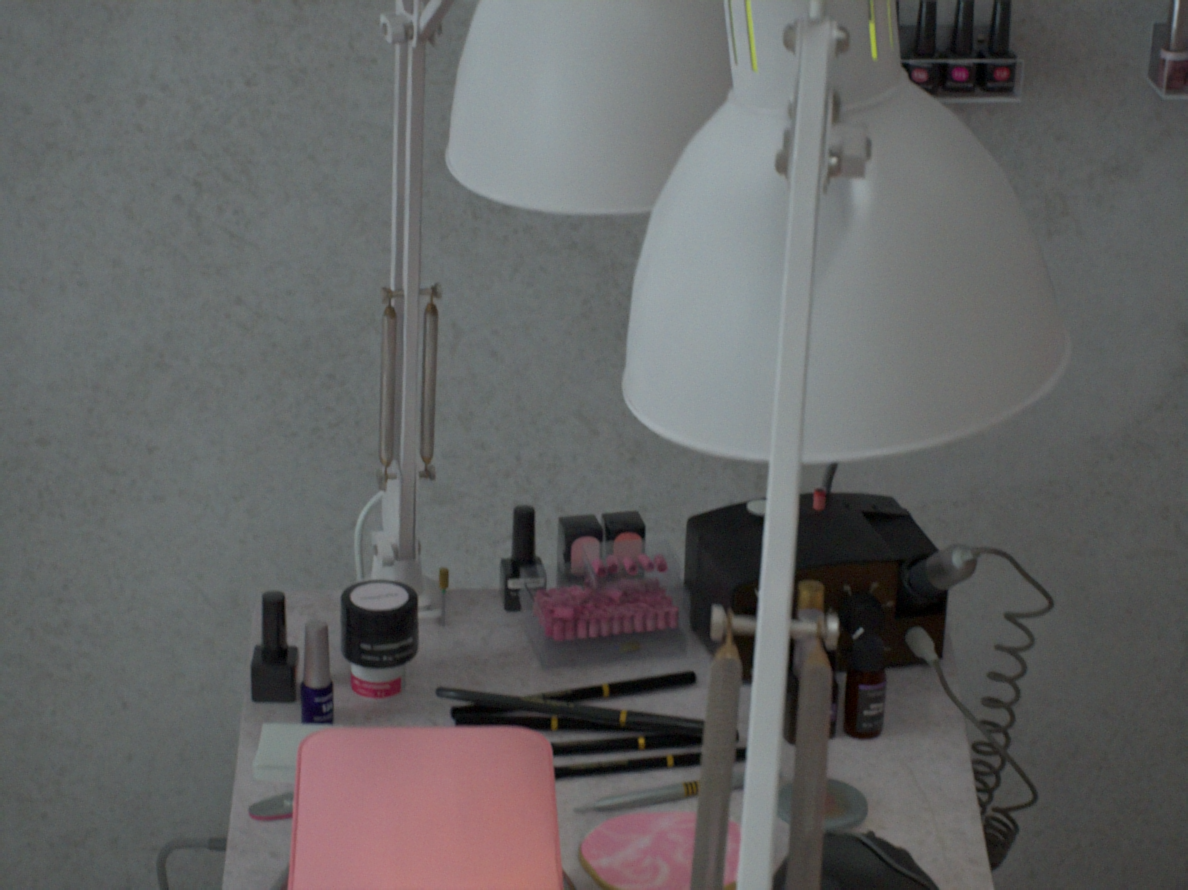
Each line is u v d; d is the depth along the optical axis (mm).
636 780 1855
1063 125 2279
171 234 2238
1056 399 2376
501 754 1596
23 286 2243
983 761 1982
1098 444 2397
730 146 1102
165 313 2264
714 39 1328
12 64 2171
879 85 1093
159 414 2298
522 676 1970
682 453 2361
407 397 1943
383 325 1916
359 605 1912
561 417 2336
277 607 1908
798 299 945
